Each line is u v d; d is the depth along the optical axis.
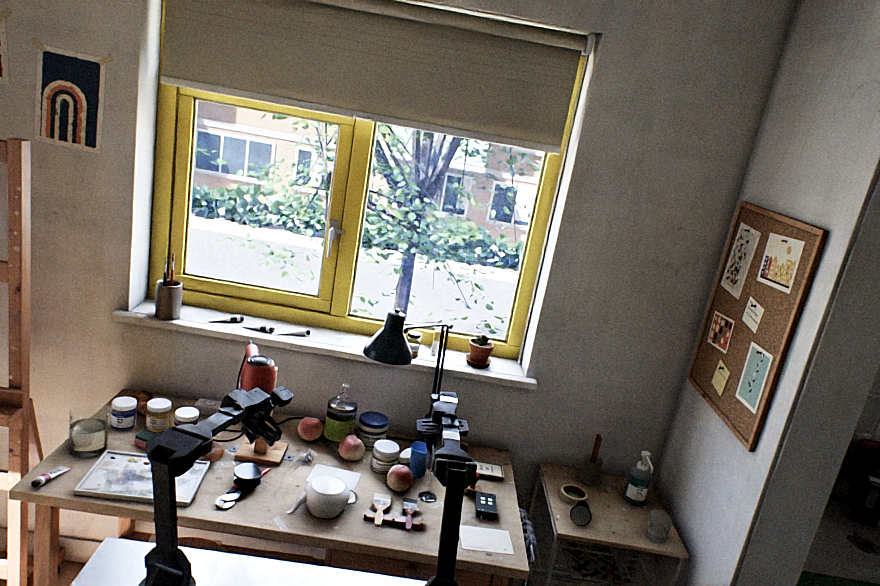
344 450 2.208
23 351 2.092
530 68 2.216
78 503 1.833
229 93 2.246
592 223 2.265
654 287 2.322
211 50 2.218
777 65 2.118
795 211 1.879
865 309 1.636
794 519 1.797
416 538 1.913
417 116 2.262
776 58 2.113
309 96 2.252
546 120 2.258
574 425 2.472
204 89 2.244
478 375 2.376
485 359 2.422
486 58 2.210
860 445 2.379
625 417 2.459
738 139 2.182
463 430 1.980
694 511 2.173
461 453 1.691
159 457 1.392
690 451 2.272
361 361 2.419
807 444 1.737
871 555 1.980
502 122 2.262
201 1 2.182
